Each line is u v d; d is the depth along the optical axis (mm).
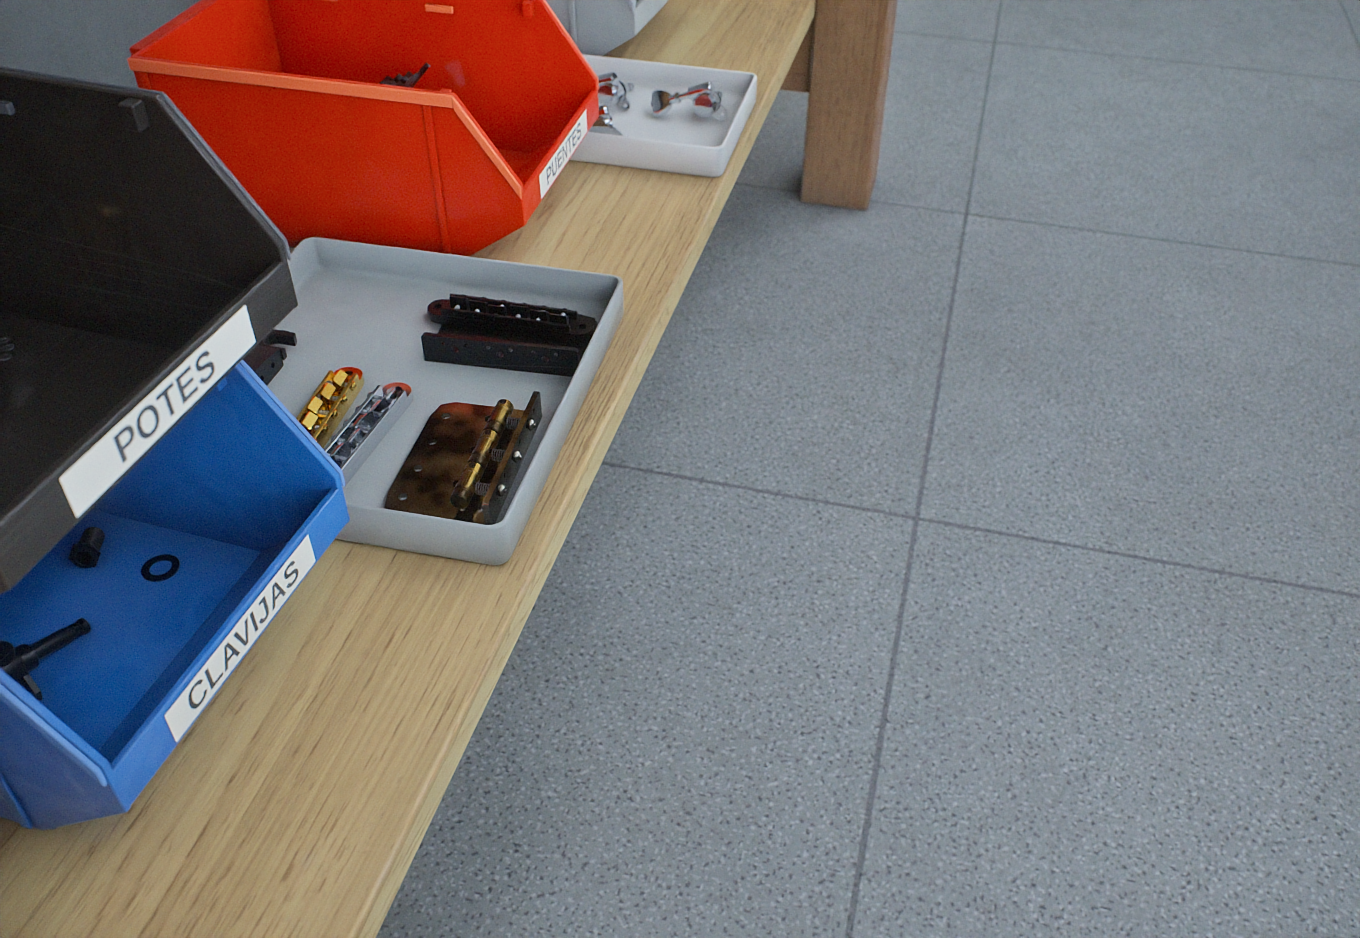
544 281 605
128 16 837
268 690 427
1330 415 848
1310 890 572
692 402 848
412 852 394
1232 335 921
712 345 901
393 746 410
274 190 625
